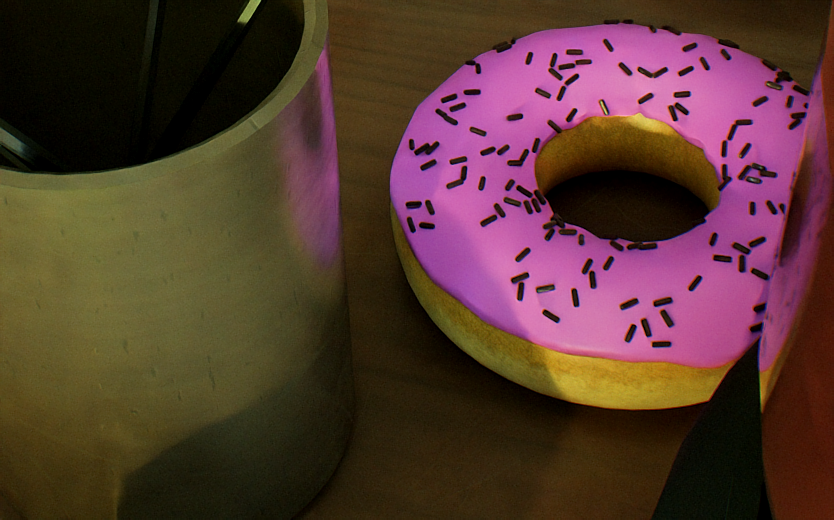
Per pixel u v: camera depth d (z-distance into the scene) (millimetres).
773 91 387
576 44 404
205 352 302
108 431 311
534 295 349
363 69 456
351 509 350
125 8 347
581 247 356
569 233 360
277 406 321
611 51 401
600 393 349
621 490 348
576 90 396
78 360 299
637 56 400
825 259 179
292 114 287
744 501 252
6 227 281
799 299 189
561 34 409
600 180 417
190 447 316
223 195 282
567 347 344
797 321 190
